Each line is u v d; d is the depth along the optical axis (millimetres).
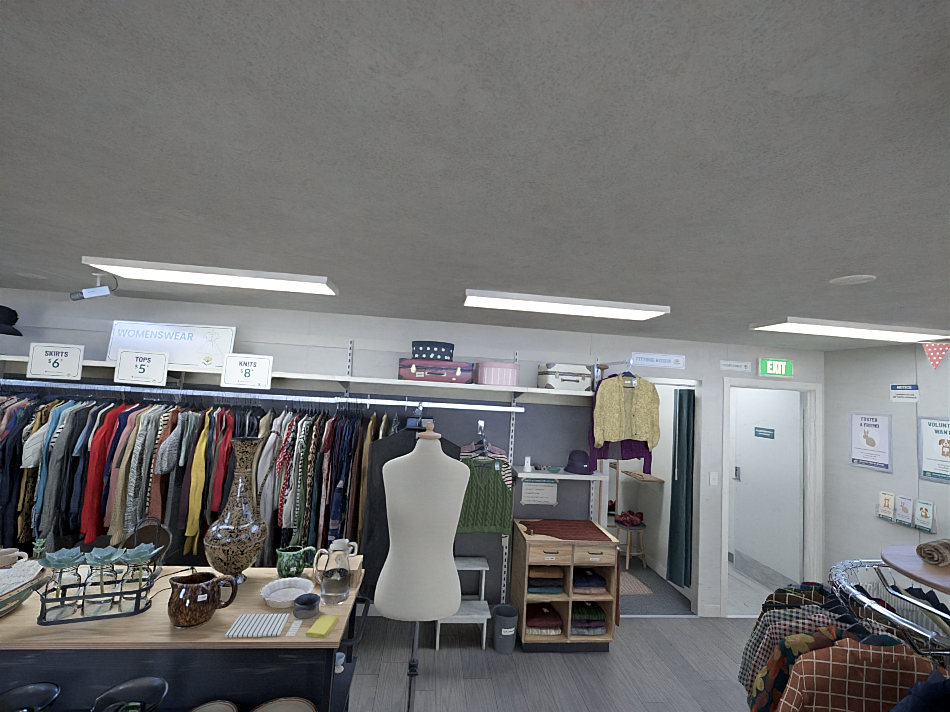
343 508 2747
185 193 1276
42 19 659
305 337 3370
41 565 1355
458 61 692
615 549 3027
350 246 1686
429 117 842
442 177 1081
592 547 3007
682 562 3726
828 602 1349
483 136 894
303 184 1168
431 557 1652
